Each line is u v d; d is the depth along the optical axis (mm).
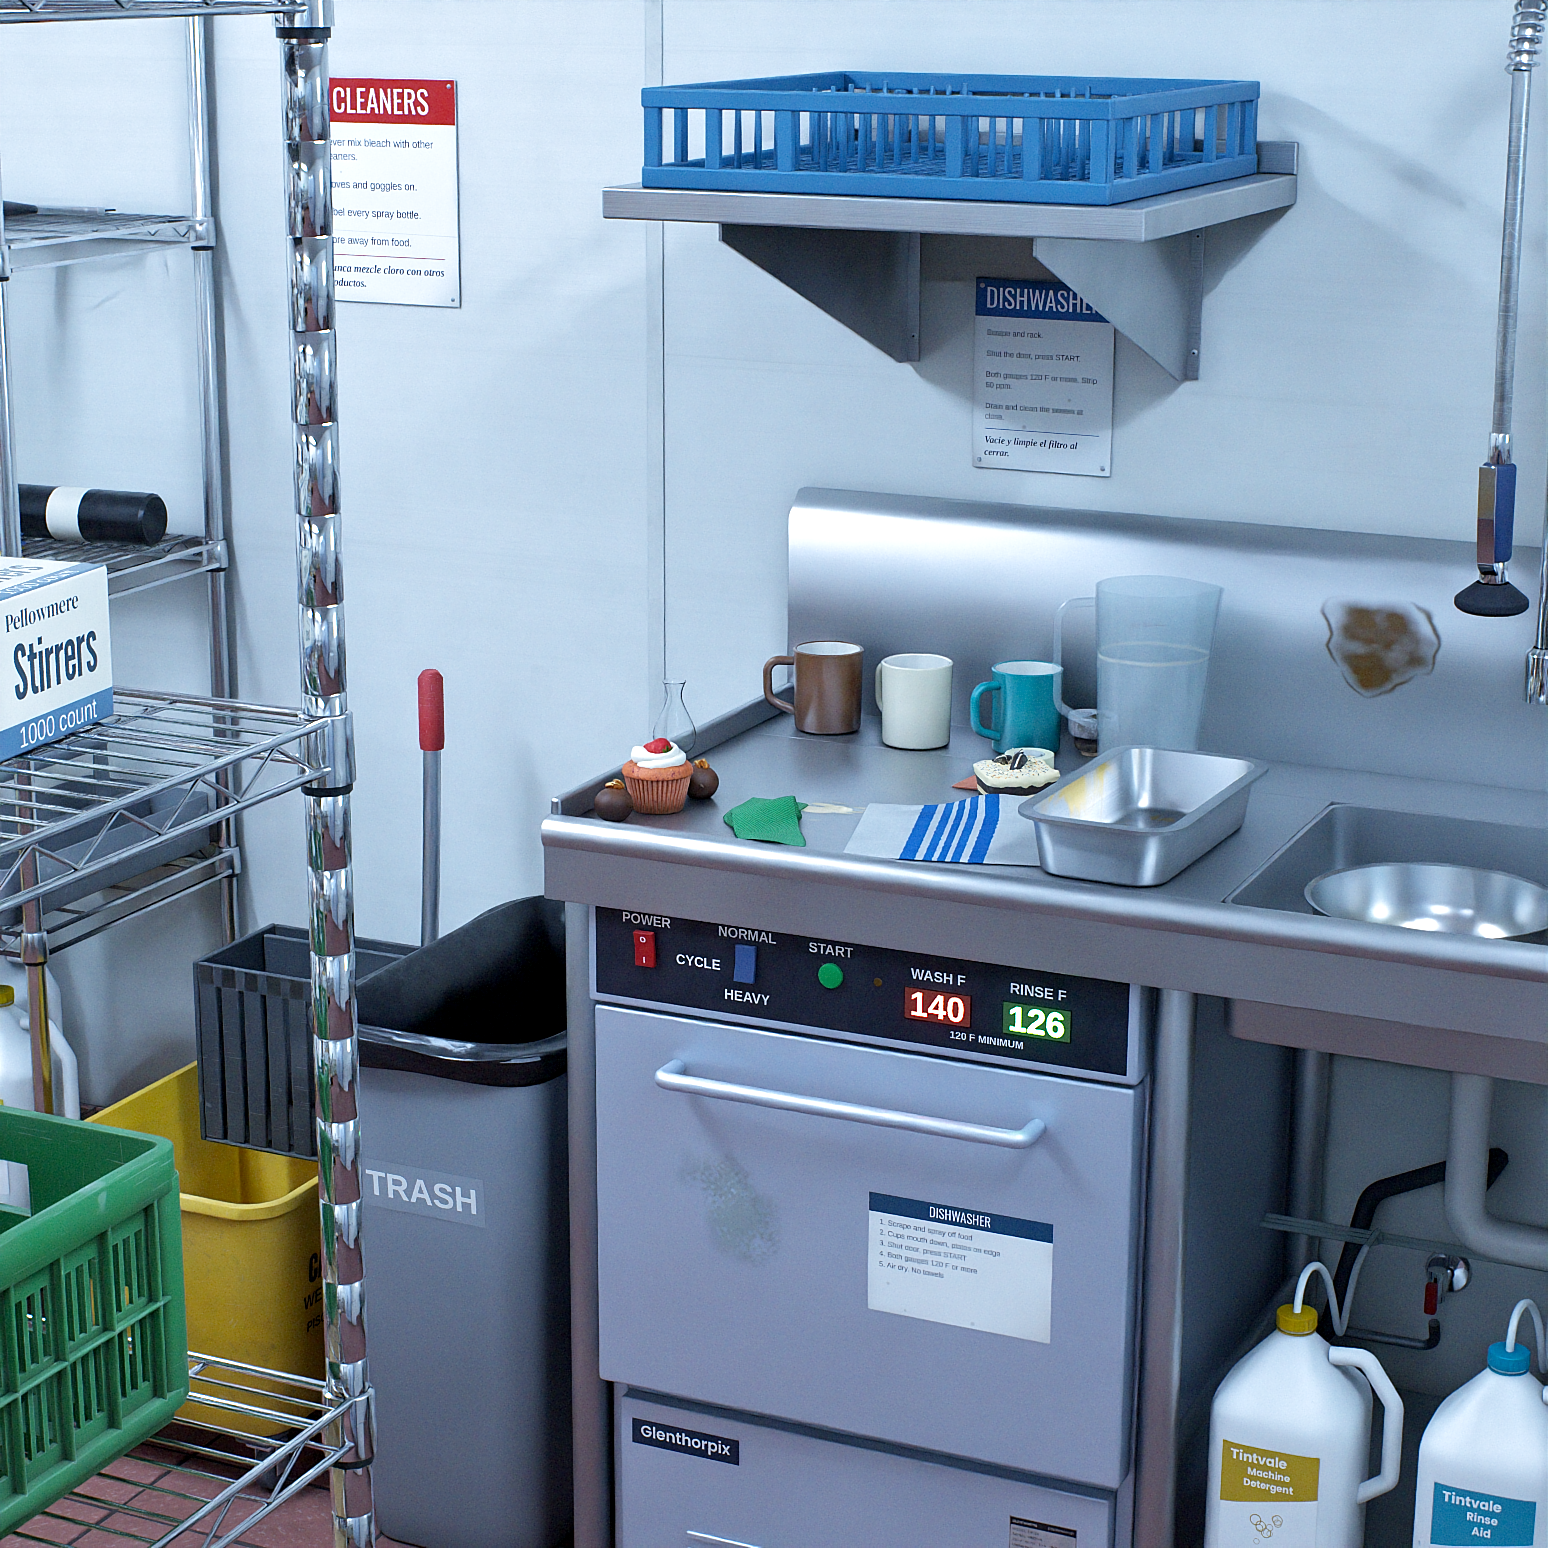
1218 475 3546
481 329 3909
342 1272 1813
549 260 3846
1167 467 3570
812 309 3712
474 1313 3501
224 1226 3629
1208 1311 3398
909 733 3577
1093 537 3581
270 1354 3686
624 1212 3354
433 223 3899
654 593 3889
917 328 3655
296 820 4205
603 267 3817
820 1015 3190
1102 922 3015
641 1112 3315
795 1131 3240
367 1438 1842
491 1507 3572
